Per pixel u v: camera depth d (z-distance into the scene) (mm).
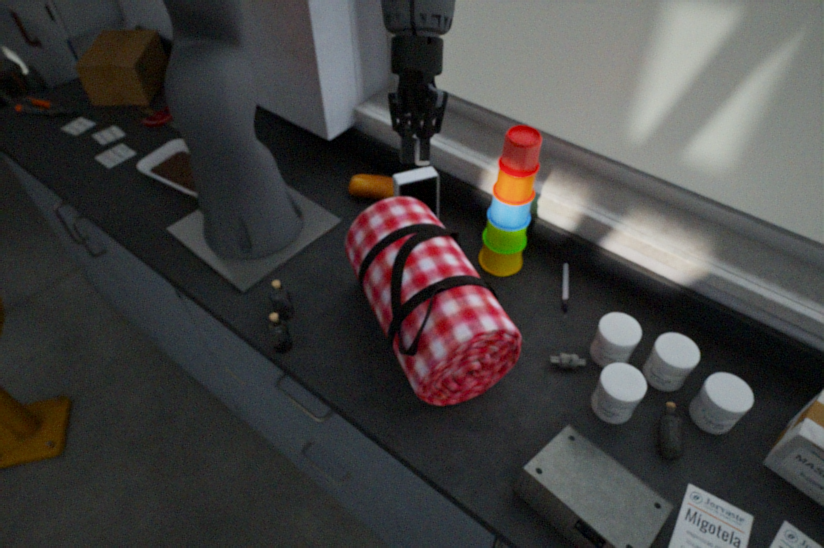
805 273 1054
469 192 1354
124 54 1691
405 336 960
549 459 928
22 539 1748
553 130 1288
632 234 1126
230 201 1199
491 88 1328
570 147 1263
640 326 1170
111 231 1365
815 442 871
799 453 899
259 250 1277
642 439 1002
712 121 1050
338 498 1675
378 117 1410
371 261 1059
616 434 1009
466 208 1396
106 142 1610
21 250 2595
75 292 2425
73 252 2045
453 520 1091
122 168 1531
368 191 1407
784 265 1068
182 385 2116
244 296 1227
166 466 1905
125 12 1954
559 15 1115
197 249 1306
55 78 2843
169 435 1981
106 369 2164
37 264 2536
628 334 1052
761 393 1064
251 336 1155
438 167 1403
